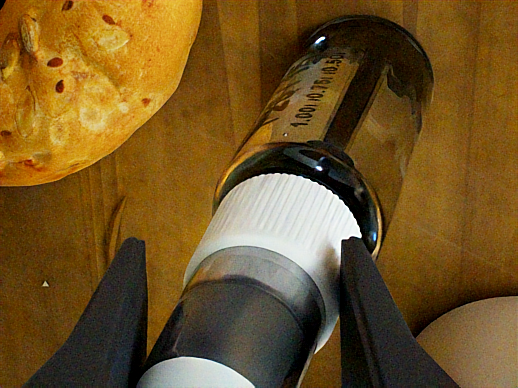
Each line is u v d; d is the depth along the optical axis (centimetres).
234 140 26.6
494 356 24.9
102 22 22.7
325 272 17.2
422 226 26.4
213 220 18.4
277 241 17.1
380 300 15.6
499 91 24.4
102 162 27.8
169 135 27.0
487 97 24.5
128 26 22.8
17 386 32.2
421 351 14.6
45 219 29.1
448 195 25.9
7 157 25.1
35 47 23.4
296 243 17.2
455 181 25.7
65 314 30.4
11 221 29.4
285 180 18.5
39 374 14.1
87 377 14.1
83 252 29.3
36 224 29.2
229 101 26.1
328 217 18.1
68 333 30.7
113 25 22.7
